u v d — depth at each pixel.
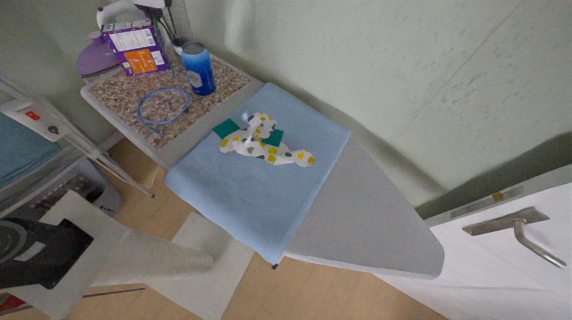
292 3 0.416
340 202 0.423
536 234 0.342
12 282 0.205
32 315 0.789
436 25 0.306
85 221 0.294
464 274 0.618
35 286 0.239
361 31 0.387
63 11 0.724
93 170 1.044
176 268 0.590
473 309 0.806
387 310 1.110
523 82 0.285
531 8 0.229
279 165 0.437
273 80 0.637
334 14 0.389
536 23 0.235
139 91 0.467
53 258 0.234
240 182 0.402
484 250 0.479
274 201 0.396
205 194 0.372
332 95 0.554
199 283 1.006
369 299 1.126
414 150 0.529
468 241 0.481
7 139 0.624
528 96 0.293
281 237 0.361
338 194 0.431
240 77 0.551
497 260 0.477
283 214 0.387
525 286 0.488
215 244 1.115
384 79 0.437
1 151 0.598
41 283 0.236
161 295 0.951
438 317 1.128
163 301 0.940
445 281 0.739
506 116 0.336
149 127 0.419
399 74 0.409
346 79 0.492
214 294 0.995
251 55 0.606
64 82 0.853
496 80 0.308
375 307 1.109
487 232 0.411
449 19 0.289
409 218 0.435
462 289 0.708
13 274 0.203
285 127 0.491
